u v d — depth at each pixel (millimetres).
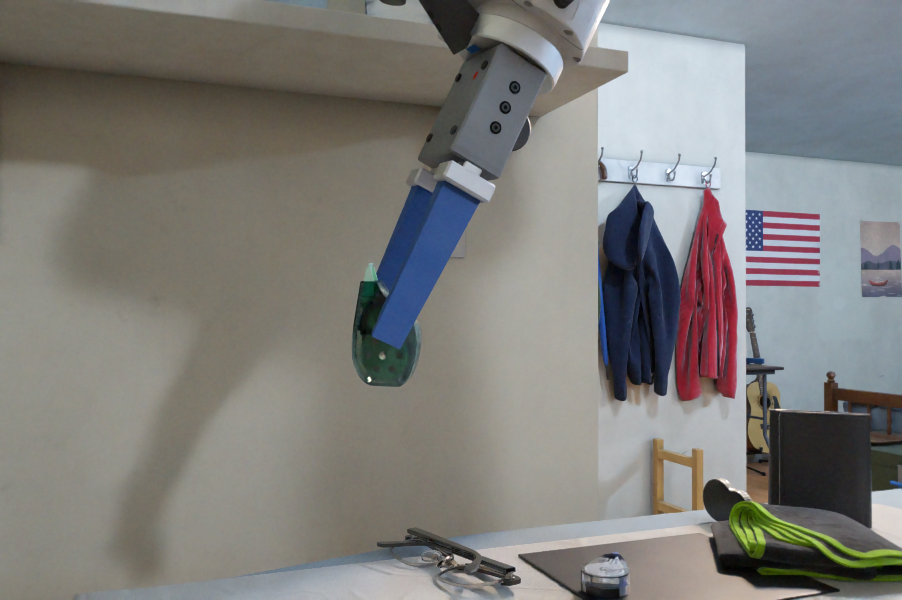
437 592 557
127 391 694
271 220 740
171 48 624
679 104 3312
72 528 677
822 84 4034
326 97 760
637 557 632
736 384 3283
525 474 830
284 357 742
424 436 791
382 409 775
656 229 3124
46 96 674
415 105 792
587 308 859
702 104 3354
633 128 3230
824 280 5947
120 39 603
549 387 841
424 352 792
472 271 811
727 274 3267
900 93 4195
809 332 5889
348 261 765
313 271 753
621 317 3102
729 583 571
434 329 796
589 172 862
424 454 790
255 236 734
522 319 831
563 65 530
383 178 779
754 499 4529
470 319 810
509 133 483
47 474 670
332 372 758
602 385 3161
